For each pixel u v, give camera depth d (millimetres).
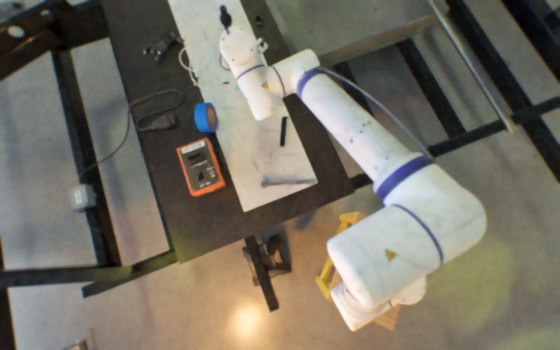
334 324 1460
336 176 1061
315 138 1098
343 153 1690
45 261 1528
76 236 1561
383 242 382
